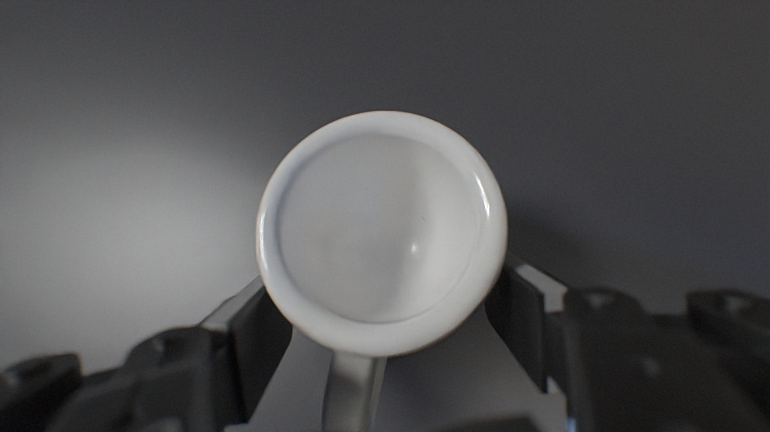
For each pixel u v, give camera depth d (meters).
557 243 0.129
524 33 0.161
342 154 0.100
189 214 0.148
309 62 0.169
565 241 0.128
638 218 0.129
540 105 0.148
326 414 0.078
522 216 0.133
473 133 0.147
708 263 0.121
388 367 0.121
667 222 0.127
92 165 0.162
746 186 0.128
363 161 0.108
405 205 0.124
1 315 0.142
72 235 0.151
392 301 0.112
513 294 0.080
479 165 0.086
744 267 0.119
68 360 0.055
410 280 0.119
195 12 0.188
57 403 0.051
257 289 0.085
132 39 0.186
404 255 0.125
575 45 0.156
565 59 0.154
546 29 0.161
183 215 0.148
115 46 0.186
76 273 0.144
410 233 0.126
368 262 0.124
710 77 0.144
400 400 0.117
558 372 0.065
